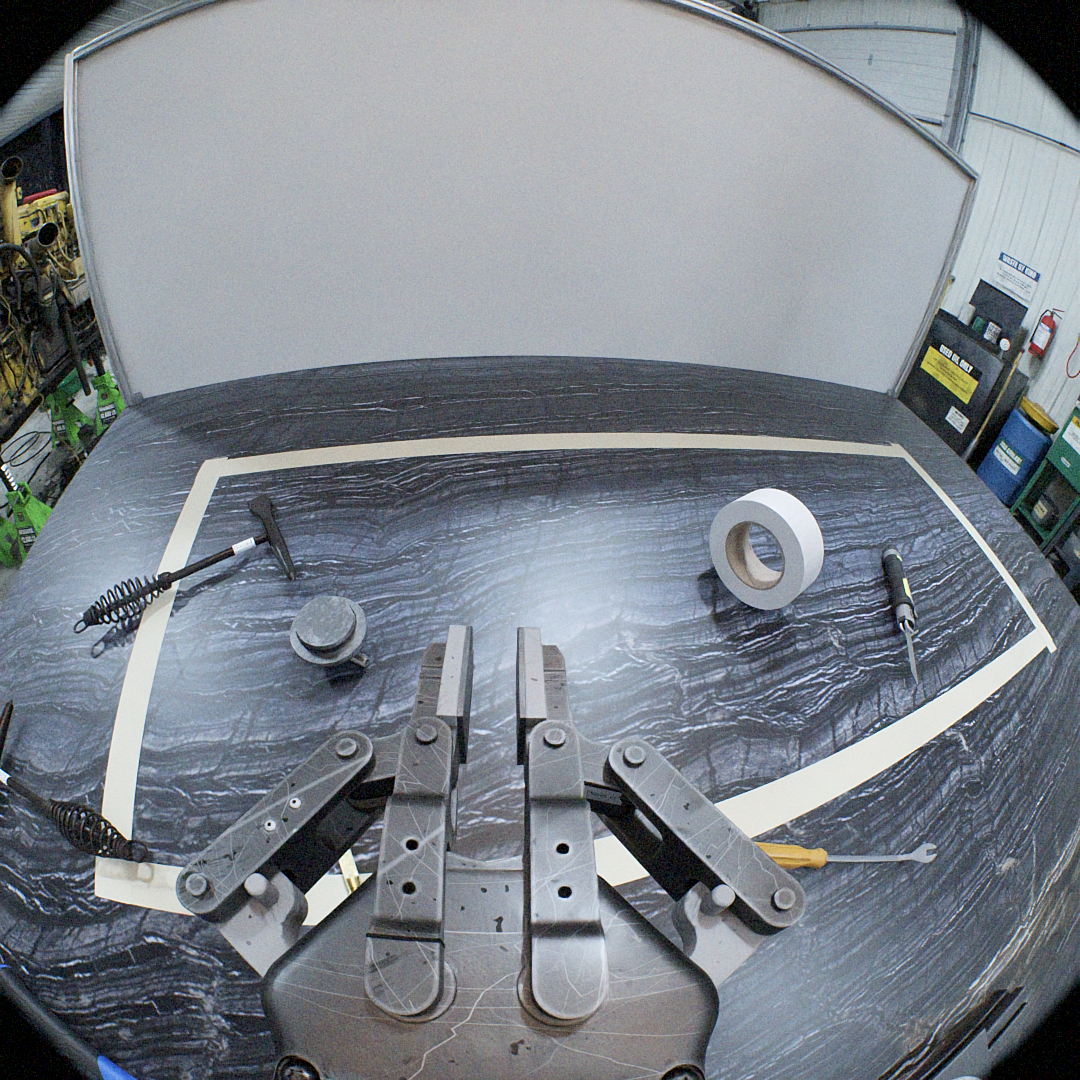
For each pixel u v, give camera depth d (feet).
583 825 0.264
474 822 0.994
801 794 1.070
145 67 0.803
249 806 0.922
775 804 1.052
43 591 1.199
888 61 6.330
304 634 1.128
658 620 1.460
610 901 0.235
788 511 1.304
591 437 2.144
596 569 1.585
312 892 0.812
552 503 1.795
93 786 0.817
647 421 2.312
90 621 1.090
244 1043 0.491
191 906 0.182
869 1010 0.589
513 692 1.248
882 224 2.199
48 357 4.108
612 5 1.176
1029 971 0.454
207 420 2.046
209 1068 0.403
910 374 9.713
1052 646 1.488
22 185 4.074
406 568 1.509
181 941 0.628
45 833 0.657
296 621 1.151
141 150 1.165
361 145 1.607
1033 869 0.740
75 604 1.199
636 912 0.232
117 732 0.949
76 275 4.156
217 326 2.085
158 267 1.695
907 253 2.368
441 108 1.552
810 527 1.298
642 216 2.162
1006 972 0.501
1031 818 0.886
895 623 1.530
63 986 0.367
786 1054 0.551
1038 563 1.997
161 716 1.024
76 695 0.981
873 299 2.685
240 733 1.050
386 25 1.129
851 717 1.242
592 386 2.519
